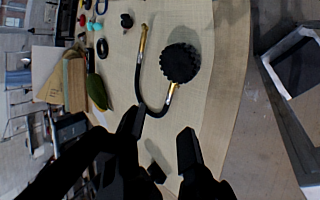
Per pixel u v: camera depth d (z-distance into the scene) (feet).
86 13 1.670
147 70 0.820
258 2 2.746
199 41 0.657
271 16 2.487
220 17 0.619
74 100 1.186
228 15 0.596
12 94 3.999
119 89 0.960
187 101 0.605
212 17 0.643
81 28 1.724
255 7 2.773
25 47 5.267
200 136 0.495
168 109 0.656
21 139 3.547
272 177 1.246
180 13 0.762
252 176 1.471
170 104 0.658
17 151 3.132
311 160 0.215
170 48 0.638
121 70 0.983
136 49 0.919
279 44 1.954
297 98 1.638
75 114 7.074
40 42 6.174
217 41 0.602
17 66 4.633
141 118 0.228
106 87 1.086
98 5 1.443
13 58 4.530
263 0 2.674
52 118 4.954
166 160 0.543
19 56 4.853
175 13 0.783
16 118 3.760
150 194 0.368
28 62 4.890
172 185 0.451
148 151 0.640
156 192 0.386
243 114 2.234
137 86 0.786
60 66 1.282
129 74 0.917
